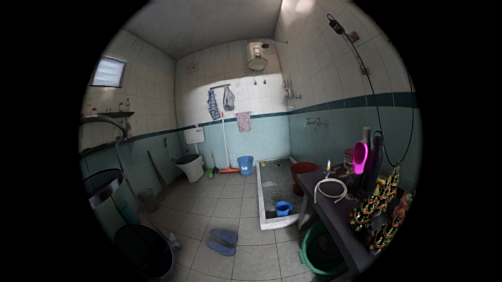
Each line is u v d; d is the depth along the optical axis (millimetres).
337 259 168
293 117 1561
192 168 1452
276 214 760
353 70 316
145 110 1005
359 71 274
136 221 395
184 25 691
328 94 652
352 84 373
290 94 1361
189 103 1761
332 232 163
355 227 114
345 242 96
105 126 310
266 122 1807
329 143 756
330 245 299
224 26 1017
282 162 1864
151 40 587
